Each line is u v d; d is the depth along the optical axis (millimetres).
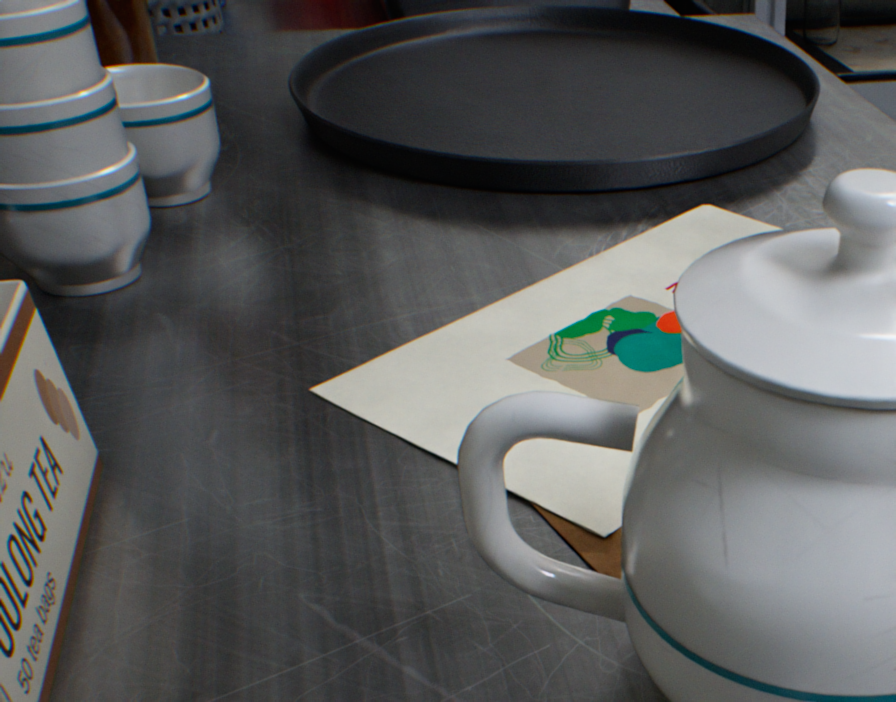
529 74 791
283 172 641
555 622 359
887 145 728
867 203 238
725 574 258
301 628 351
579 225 604
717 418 254
